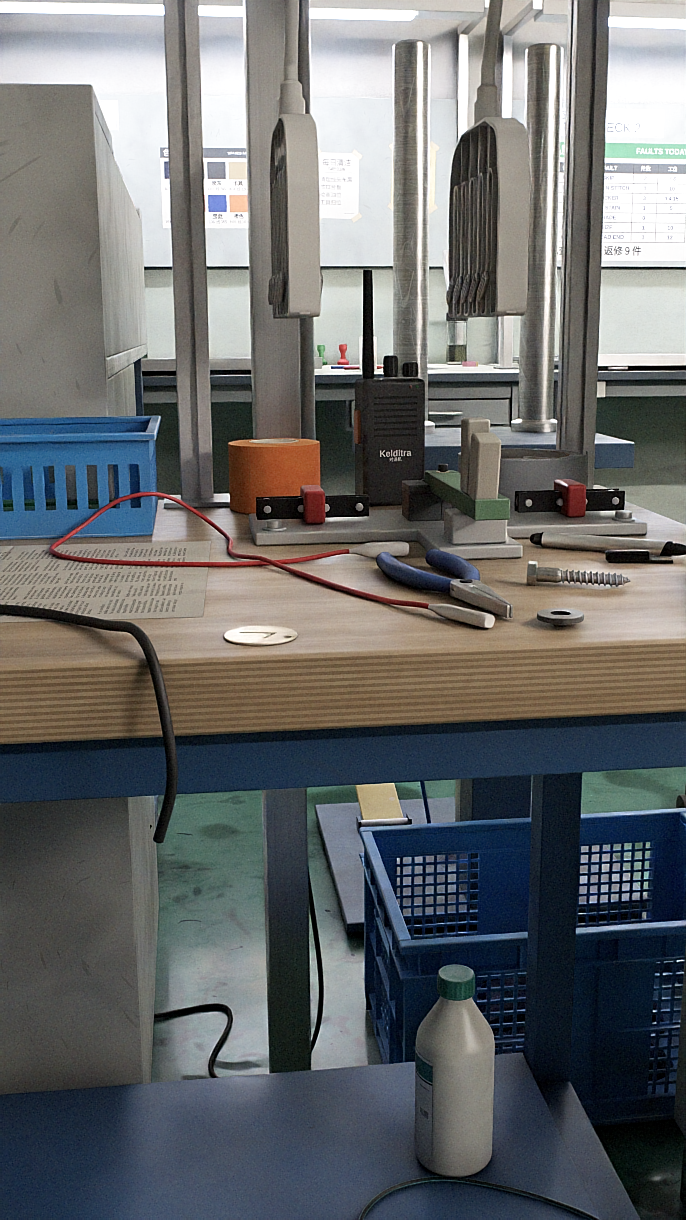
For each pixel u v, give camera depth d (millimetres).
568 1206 1071
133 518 946
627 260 4270
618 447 1902
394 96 1971
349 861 2236
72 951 1266
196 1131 1184
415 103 1956
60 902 1252
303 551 880
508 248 991
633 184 4213
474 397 3532
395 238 2019
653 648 627
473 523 842
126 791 634
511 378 3486
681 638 630
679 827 1806
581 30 1073
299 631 649
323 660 605
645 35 4137
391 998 1563
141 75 3962
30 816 1227
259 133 1255
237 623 667
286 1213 1072
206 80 3991
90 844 1242
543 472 1034
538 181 2012
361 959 1947
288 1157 1146
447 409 3514
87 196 1103
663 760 669
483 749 654
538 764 660
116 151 3975
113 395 1240
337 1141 1168
